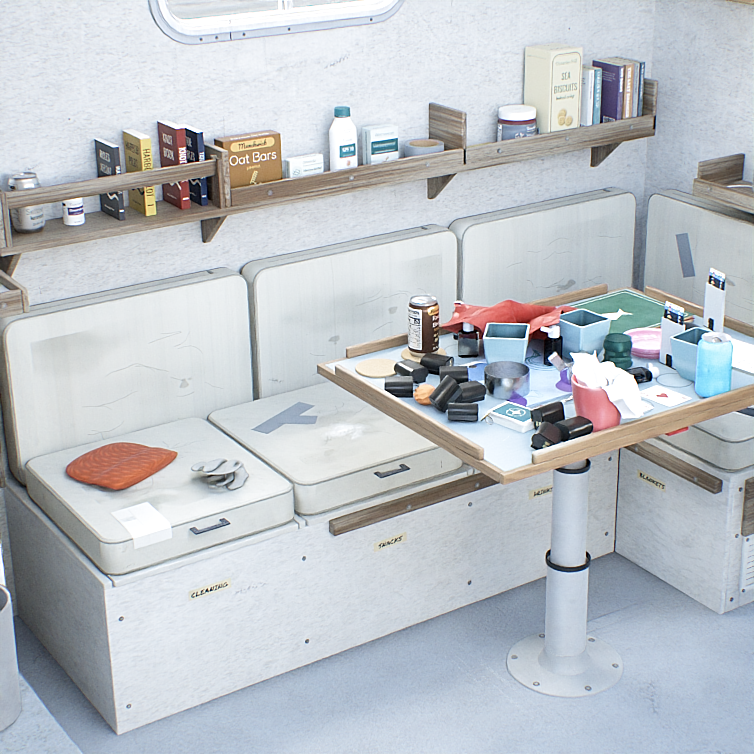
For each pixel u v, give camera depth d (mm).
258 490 3177
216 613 3176
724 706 3202
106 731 3146
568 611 3251
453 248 3855
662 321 3057
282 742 3100
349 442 3389
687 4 3993
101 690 3160
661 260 4159
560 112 3870
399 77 3704
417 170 3638
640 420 2771
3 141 3196
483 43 3814
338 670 3341
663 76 4126
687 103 4072
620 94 3966
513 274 3992
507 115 3821
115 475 3186
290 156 3601
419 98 3757
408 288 3809
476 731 3127
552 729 3131
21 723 1639
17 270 3305
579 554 3211
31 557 3381
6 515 3480
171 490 3177
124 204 3398
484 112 3885
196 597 3133
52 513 3223
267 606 3248
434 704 3217
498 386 2906
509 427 2799
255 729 3143
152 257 3479
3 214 3089
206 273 3527
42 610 3399
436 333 3106
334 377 3055
